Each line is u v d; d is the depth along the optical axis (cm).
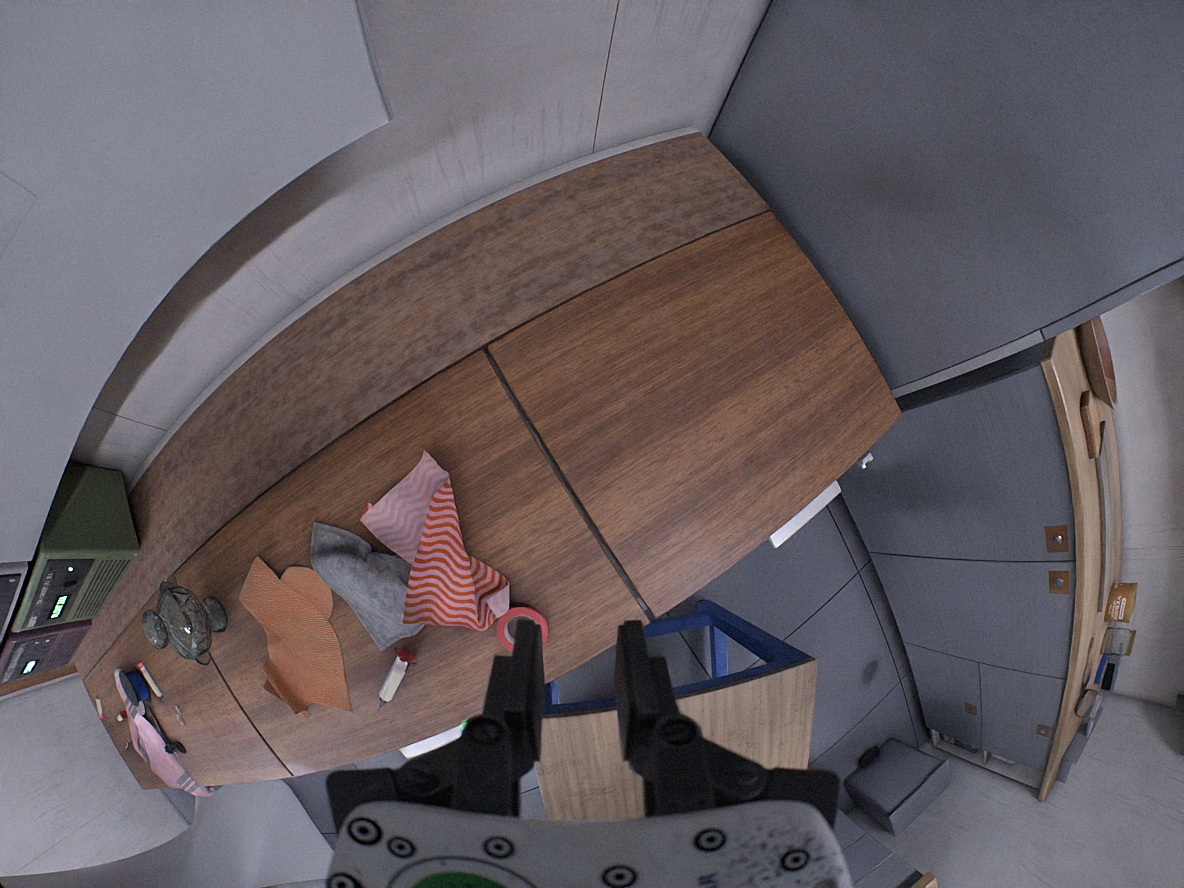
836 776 6.8
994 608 62.7
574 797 50.6
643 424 55.0
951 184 33.9
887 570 105.4
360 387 51.9
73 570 18.4
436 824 5.0
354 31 10.8
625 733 9.8
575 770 51.7
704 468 55.0
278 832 58.7
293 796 80.3
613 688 106.4
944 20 14.4
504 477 52.2
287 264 43.9
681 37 41.0
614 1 31.0
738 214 62.3
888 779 87.3
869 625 116.5
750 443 56.2
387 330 53.5
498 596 47.5
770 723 55.7
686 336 57.6
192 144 9.2
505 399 53.7
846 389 59.3
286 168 16.5
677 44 42.4
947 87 23.2
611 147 62.4
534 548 51.3
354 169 38.3
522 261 57.0
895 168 41.1
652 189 61.3
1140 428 29.0
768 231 62.4
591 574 51.4
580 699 105.0
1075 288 21.5
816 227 63.0
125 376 29.7
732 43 44.7
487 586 49.7
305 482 49.1
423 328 54.1
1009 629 57.0
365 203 44.7
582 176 60.4
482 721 8.9
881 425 59.2
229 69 7.2
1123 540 36.4
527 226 58.0
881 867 36.4
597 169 61.0
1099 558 32.8
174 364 38.7
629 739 9.6
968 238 36.5
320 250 46.4
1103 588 30.5
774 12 35.8
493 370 54.2
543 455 53.2
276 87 10.8
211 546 45.1
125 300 12.1
